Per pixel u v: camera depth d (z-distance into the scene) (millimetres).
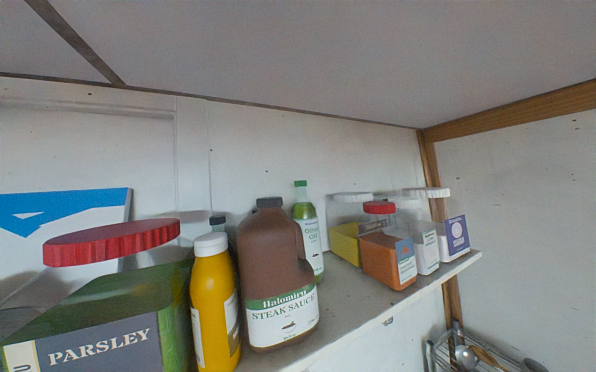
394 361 536
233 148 404
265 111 454
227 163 394
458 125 640
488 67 320
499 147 553
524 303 509
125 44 220
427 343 574
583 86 390
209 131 385
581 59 300
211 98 384
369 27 221
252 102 419
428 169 748
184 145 348
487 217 591
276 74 312
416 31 230
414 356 580
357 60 285
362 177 579
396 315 566
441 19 211
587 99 387
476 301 623
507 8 196
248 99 403
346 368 455
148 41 219
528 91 434
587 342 396
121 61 250
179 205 330
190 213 337
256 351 187
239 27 210
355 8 193
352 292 290
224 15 192
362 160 590
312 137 510
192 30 209
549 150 459
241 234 208
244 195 401
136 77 291
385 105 480
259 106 442
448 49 267
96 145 314
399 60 290
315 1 183
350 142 577
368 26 219
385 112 536
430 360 558
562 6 192
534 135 482
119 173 324
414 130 766
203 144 364
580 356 404
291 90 372
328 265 392
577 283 419
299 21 207
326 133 536
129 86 313
